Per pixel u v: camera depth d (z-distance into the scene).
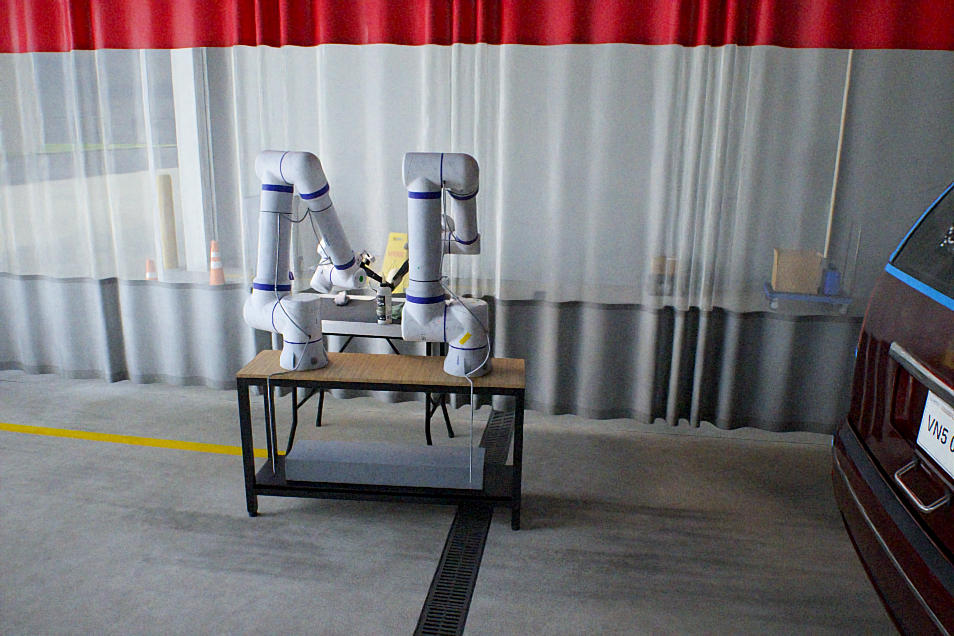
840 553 2.774
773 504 3.149
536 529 2.940
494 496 2.912
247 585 2.539
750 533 2.919
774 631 2.332
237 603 2.440
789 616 2.406
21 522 2.889
